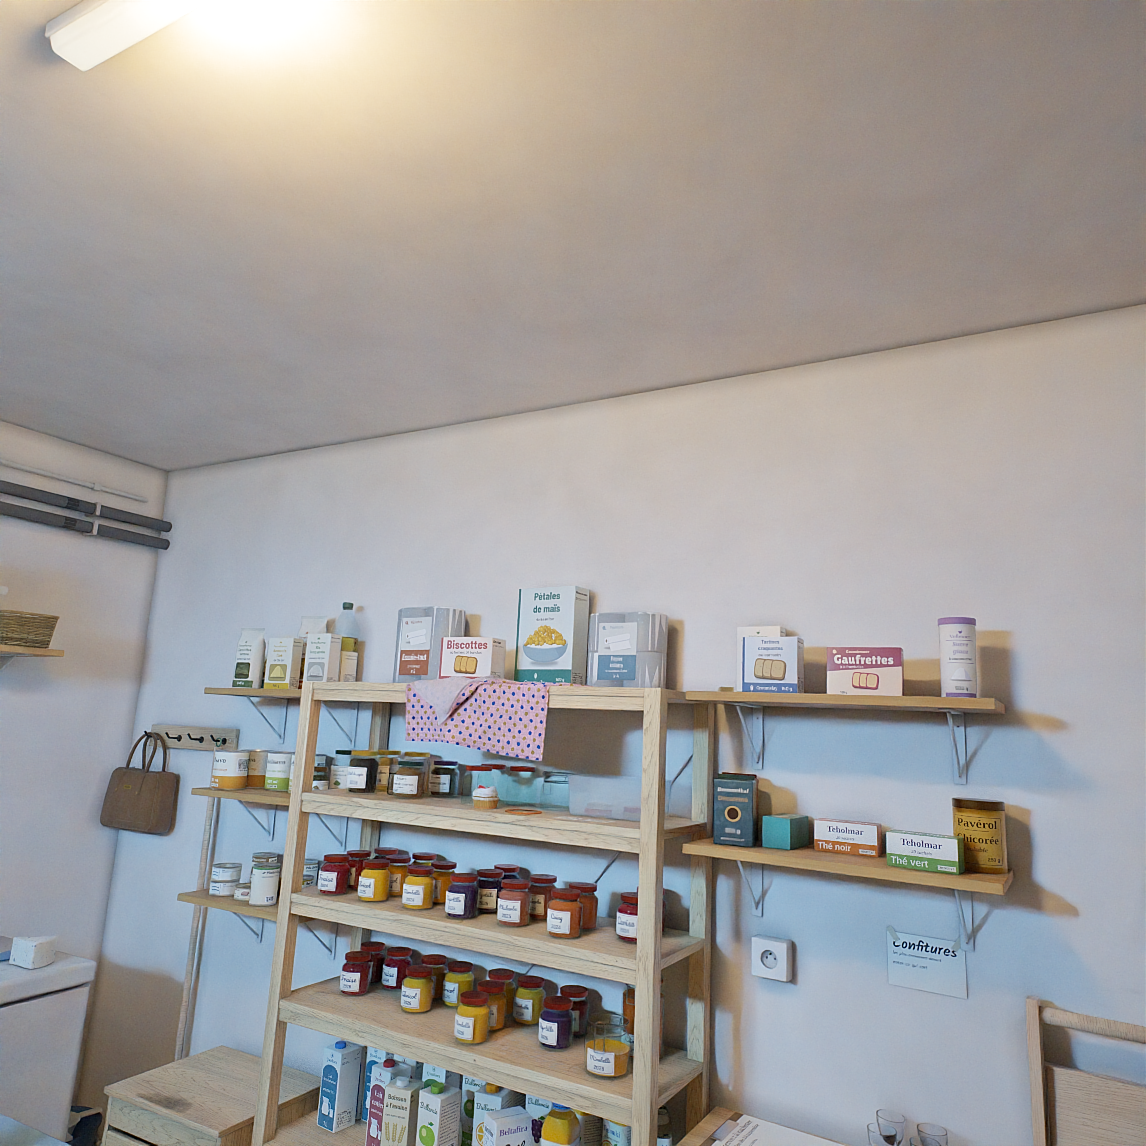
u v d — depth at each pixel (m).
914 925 1.838
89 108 1.388
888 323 1.949
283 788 2.694
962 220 1.562
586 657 2.349
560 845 2.290
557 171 1.472
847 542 2.047
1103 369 1.843
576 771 2.304
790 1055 1.917
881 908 1.875
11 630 2.695
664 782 1.855
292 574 2.994
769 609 2.114
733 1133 1.821
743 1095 1.952
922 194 1.493
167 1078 2.466
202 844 2.904
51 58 1.289
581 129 1.368
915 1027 1.806
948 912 1.810
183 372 2.429
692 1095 1.962
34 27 1.234
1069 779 1.745
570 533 2.445
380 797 2.292
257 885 2.508
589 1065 1.851
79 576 3.132
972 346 1.983
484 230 1.656
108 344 2.271
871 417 2.070
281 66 1.273
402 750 2.614
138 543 3.277
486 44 1.211
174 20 1.153
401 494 2.801
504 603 2.519
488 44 1.211
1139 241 1.609
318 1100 2.450
